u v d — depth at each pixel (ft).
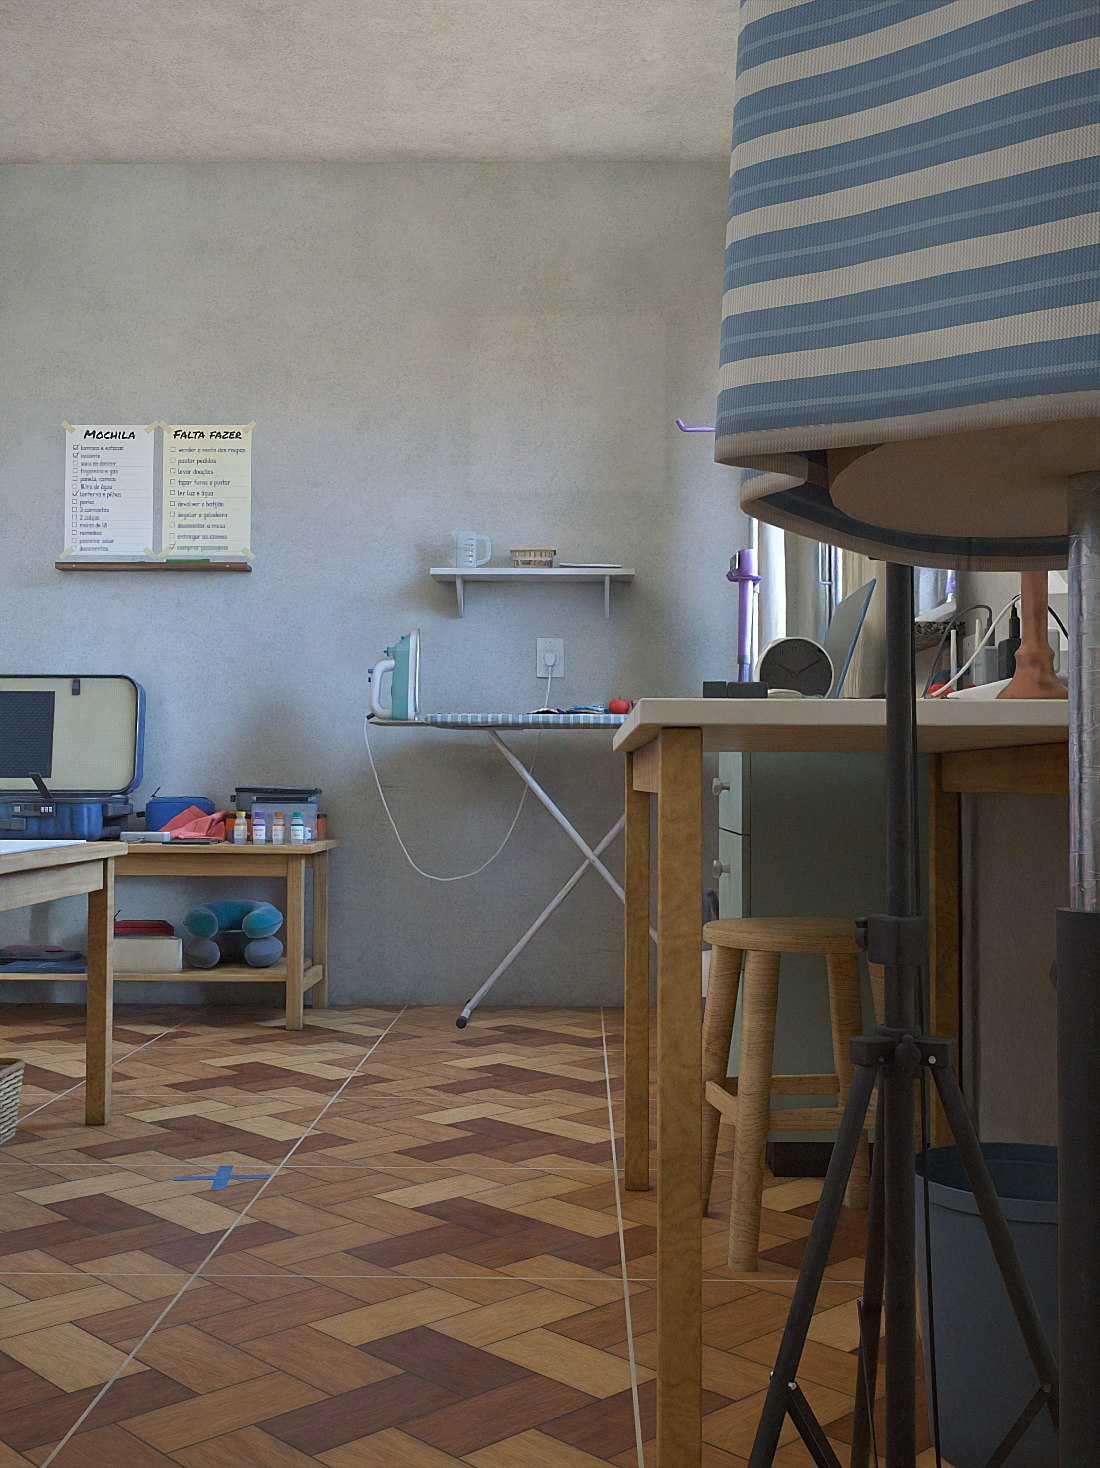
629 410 15.115
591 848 14.989
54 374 15.232
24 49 12.904
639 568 15.065
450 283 15.187
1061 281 1.587
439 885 15.005
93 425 15.201
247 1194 8.083
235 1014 14.334
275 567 15.132
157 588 15.147
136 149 14.937
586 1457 4.947
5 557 15.185
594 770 15.012
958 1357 4.831
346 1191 8.151
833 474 2.107
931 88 1.709
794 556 15.040
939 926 8.197
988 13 1.657
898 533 2.554
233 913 14.273
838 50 1.805
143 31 12.586
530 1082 11.139
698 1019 4.621
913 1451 3.578
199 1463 4.892
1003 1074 7.675
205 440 15.176
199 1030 13.403
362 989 14.988
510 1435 5.112
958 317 1.672
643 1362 5.761
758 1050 6.960
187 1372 5.645
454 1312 6.296
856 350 1.771
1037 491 2.169
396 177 15.230
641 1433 5.132
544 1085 11.030
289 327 15.203
